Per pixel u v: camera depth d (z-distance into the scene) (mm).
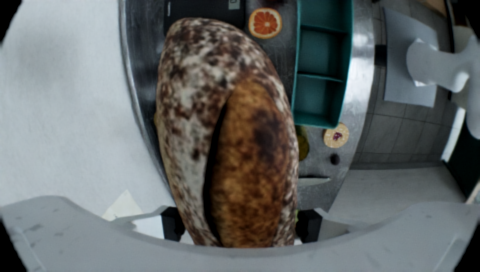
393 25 253
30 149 89
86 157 233
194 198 52
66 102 176
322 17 239
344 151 369
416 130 880
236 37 52
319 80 307
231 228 52
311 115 341
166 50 54
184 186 53
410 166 990
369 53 241
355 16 213
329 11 227
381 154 1127
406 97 344
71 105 189
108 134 297
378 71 841
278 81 59
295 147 61
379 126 1028
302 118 328
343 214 823
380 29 676
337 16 226
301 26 241
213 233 55
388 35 281
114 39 263
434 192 576
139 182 400
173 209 78
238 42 52
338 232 58
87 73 216
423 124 819
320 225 68
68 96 179
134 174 383
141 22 296
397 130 972
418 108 793
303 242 69
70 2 95
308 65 299
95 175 254
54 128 151
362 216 759
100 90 261
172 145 53
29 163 83
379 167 1121
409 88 324
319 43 269
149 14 312
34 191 82
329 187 439
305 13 246
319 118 328
